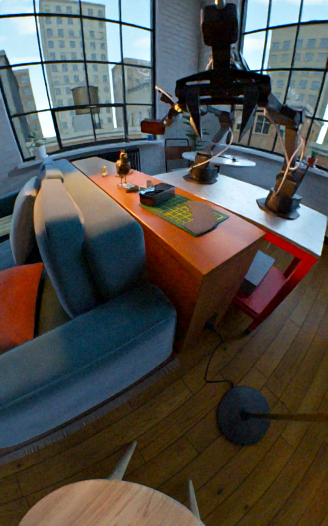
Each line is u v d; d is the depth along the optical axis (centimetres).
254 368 75.3
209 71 16.8
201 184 85.6
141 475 41.3
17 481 29.8
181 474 41.9
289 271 93.6
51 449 44.0
